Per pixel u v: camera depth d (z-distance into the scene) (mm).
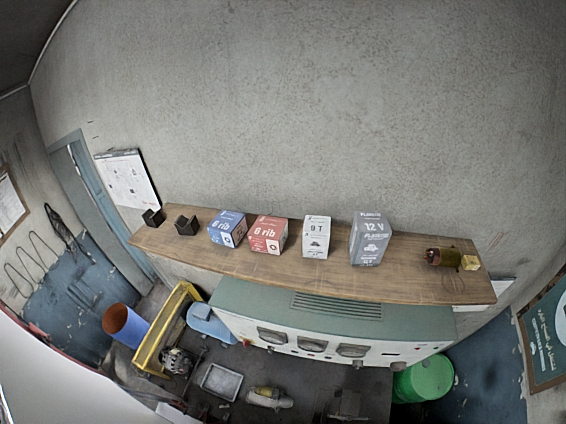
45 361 230
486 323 828
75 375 360
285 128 461
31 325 488
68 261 1137
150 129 536
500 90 252
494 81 247
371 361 674
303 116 433
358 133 428
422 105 347
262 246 502
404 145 415
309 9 277
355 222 449
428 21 229
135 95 463
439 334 467
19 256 589
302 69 365
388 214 543
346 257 499
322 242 460
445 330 473
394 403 1196
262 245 500
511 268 534
